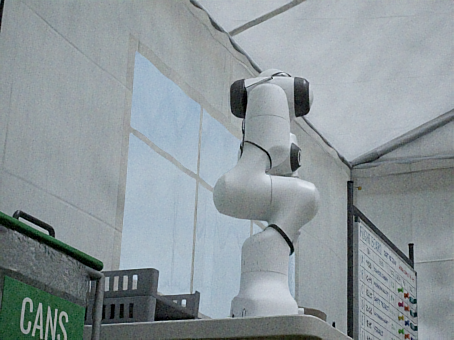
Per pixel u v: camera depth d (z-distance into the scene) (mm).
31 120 2753
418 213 5124
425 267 5011
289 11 4090
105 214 3043
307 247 4628
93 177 3006
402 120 5203
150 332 2223
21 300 1803
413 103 5078
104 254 3015
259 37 4200
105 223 3038
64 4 2959
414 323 4820
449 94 5114
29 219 1924
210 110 3820
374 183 5275
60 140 2869
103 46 3145
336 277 4964
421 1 4300
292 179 2453
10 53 2697
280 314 2239
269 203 2412
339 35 4341
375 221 5202
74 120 2943
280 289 2313
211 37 3908
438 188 5120
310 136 4826
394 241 5120
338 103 4854
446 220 5053
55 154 2840
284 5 4042
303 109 2628
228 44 4028
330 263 4885
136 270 2330
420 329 4925
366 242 4245
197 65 3748
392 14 4319
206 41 3841
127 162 3201
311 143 4823
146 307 2285
